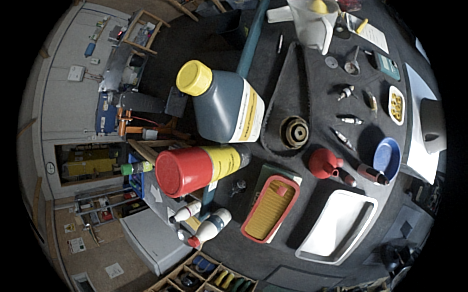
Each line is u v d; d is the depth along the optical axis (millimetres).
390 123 158
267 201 290
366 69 176
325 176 244
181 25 1672
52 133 700
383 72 140
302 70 269
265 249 1201
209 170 175
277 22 274
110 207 1545
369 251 565
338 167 246
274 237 322
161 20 1571
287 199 269
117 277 651
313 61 251
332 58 222
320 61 242
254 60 323
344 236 220
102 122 1531
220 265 1434
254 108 239
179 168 134
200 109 166
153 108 1071
